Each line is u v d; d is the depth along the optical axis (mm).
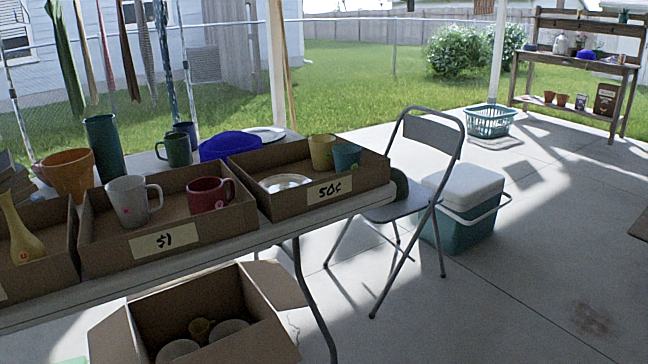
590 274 1591
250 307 1401
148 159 1168
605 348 1185
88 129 886
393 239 1973
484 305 1475
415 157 3108
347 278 1686
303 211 809
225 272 1358
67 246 570
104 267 604
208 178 786
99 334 1064
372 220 1317
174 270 654
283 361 1006
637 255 1684
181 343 1261
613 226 1963
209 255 686
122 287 606
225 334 1350
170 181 889
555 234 1934
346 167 907
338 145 950
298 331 1394
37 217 735
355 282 1658
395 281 1653
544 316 1381
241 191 802
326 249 1908
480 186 1752
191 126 1186
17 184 740
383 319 1439
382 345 1316
